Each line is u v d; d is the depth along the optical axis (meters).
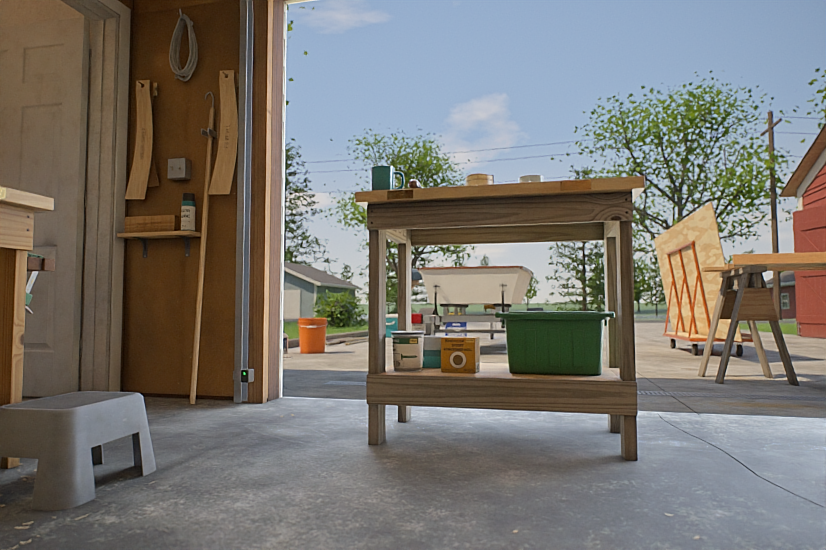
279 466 1.602
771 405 2.612
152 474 1.526
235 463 1.634
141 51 3.009
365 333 9.361
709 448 1.805
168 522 1.181
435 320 5.509
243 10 2.696
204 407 2.575
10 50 2.988
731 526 1.156
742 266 3.378
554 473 1.531
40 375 2.835
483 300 5.377
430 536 1.106
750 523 1.172
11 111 2.964
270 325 2.766
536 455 1.720
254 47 2.799
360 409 2.519
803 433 2.021
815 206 8.914
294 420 2.269
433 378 1.797
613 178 1.658
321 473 1.533
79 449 1.309
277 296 2.843
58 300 2.837
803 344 7.162
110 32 2.916
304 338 5.720
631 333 1.678
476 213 1.793
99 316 2.836
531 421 2.244
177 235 2.790
